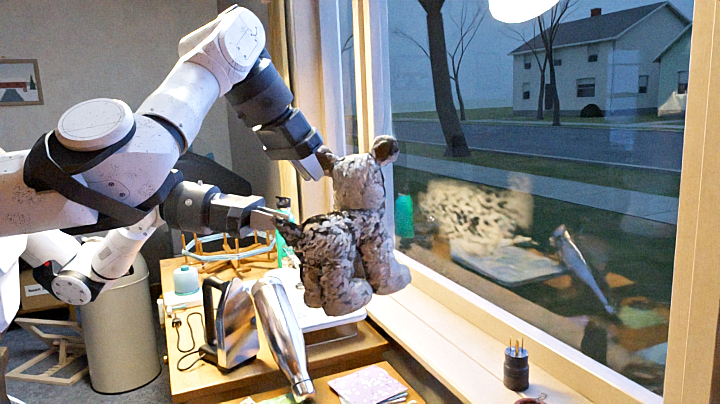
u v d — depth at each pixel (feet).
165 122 1.910
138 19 11.625
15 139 11.081
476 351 3.525
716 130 2.013
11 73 10.831
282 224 2.579
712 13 2.036
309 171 2.738
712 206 2.062
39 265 3.206
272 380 3.862
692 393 2.235
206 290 3.964
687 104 2.176
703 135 2.127
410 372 4.397
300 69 6.559
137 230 2.870
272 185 8.729
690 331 2.212
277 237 6.119
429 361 3.428
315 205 6.940
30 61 10.907
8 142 11.040
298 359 3.525
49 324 8.925
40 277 3.194
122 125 1.726
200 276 6.033
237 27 2.239
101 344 8.097
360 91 5.301
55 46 11.089
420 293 4.628
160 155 1.860
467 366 3.334
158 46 11.875
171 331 4.564
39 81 11.030
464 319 4.043
